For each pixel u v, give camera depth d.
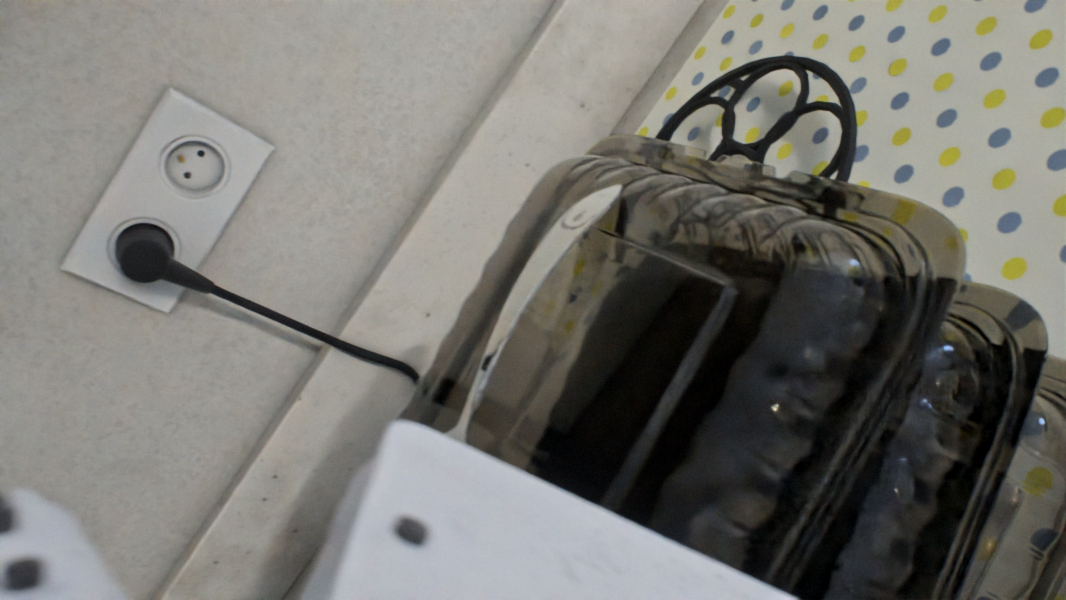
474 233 0.750
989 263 0.453
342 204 0.720
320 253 0.731
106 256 0.661
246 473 0.770
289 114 0.675
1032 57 0.485
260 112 0.667
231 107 0.658
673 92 0.716
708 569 0.143
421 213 0.727
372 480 0.113
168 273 0.656
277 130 0.677
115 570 0.786
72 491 0.740
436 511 0.113
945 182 0.493
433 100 0.711
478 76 0.717
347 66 0.676
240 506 0.779
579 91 0.730
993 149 0.479
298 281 0.734
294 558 0.824
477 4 0.692
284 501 0.794
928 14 0.552
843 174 0.523
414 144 0.721
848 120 0.537
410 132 0.716
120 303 0.689
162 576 0.806
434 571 0.098
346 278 0.749
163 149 0.644
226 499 0.777
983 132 0.488
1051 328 0.417
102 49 0.611
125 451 0.742
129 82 0.626
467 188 0.730
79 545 0.097
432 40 0.691
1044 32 0.486
